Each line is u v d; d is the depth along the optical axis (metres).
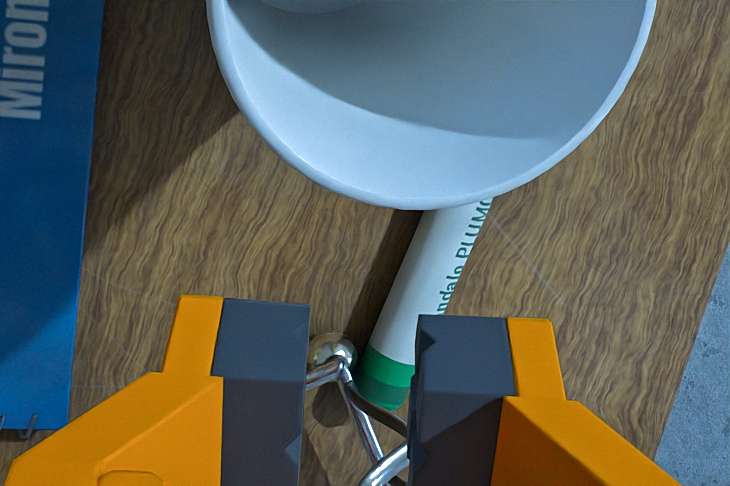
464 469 0.149
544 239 0.389
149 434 0.134
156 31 0.344
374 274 0.381
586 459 0.135
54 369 0.357
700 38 0.379
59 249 0.346
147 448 0.135
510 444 0.145
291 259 0.373
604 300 0.400
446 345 0.152
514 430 0.143
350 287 0.380
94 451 0.130
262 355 0.148
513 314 0.395
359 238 0.376
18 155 0.336
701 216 0.398
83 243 0.348
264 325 0.152
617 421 0.416
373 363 0.377
